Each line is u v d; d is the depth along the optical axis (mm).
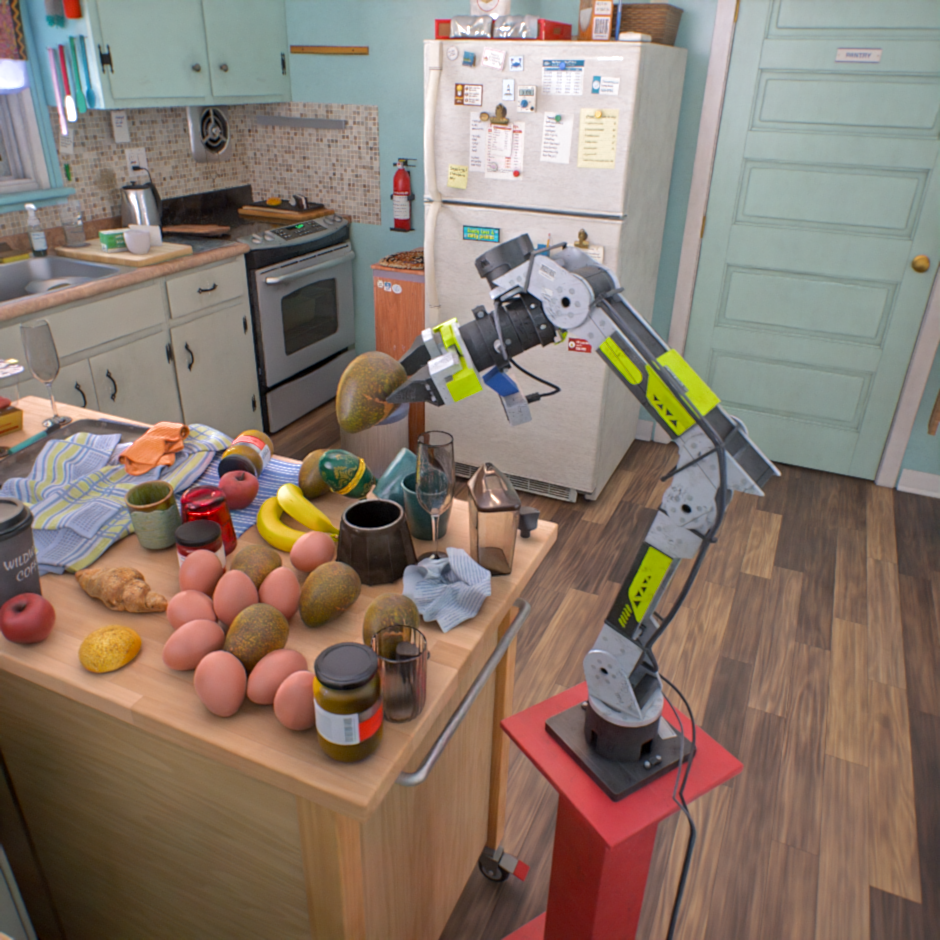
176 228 3295
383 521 1228
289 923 1045
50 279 2871
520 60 2533
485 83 2614
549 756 1005
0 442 1570
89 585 1106
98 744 1059
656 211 3095
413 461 1306
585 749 997
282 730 908
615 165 2551
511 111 2617
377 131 3736
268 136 3991
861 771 2014
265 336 3501
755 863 1771
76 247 3034
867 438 3393
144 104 3065
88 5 2760
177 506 1231
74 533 1217
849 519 3166
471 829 1524
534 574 2768
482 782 1526
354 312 4224
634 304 3082
